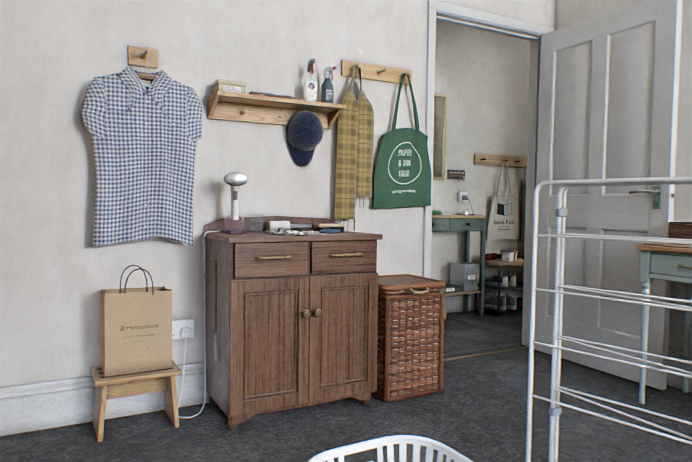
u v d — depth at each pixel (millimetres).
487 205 4938
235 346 2190
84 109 2169
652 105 2800
